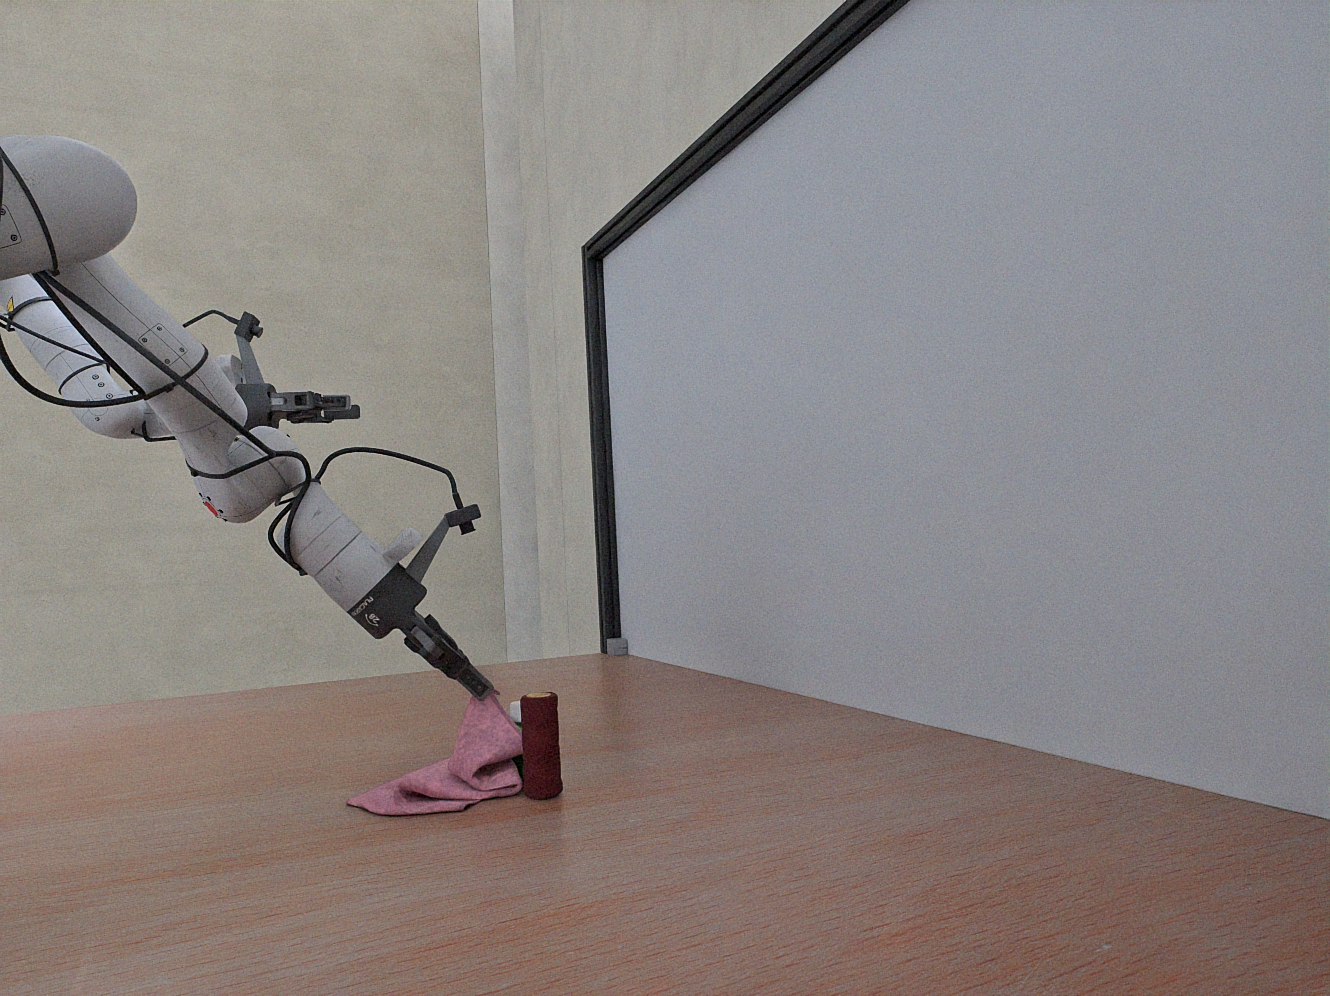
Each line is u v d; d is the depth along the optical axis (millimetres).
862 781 947
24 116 3056
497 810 909
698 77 1979
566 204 2799
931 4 1151
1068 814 807
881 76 1243
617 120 2404
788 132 1453
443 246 3619
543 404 3083
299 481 945
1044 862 696
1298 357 768
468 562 3598
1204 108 834
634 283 2028
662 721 1315
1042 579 1021
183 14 3272
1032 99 1012
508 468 3683
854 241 1308
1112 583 939
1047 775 934
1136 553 913
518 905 665
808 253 1414
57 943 639
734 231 1619
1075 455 975
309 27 3449
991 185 1070
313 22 3456
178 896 718
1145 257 893
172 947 622
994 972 529
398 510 3497
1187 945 550
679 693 1548
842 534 1358
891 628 1262
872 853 734
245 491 913
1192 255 849
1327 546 752
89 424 1251
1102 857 700
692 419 1792
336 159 3466
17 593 2983
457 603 3572
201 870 776
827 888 667
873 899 643
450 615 3558
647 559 2013
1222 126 820
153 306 821
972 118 1094
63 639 3029
